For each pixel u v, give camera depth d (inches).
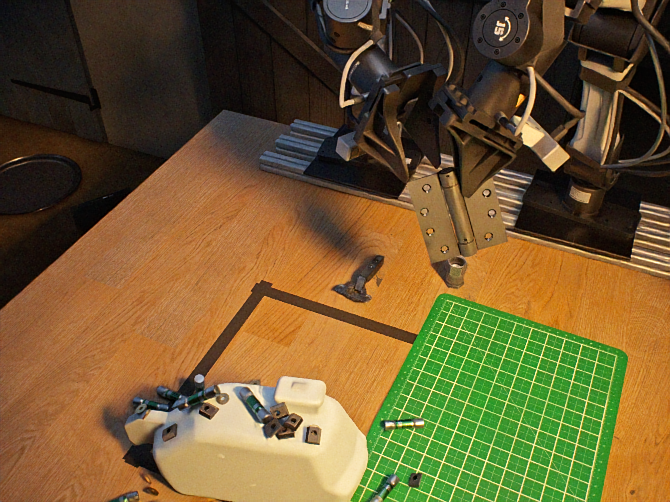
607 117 38.77
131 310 42.07
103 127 110.83
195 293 43.17
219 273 44.54
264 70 83.04
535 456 34.27
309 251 46.15
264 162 52.62
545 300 42.62
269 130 57.75
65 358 39.24
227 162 54.17
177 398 36.58
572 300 42.62
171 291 43.31
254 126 58.24
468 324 40.97
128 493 32.95
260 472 29.76
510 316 41.45
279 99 85.17
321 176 50.27
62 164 108.13
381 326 41.01
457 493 32.78
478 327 40.79
